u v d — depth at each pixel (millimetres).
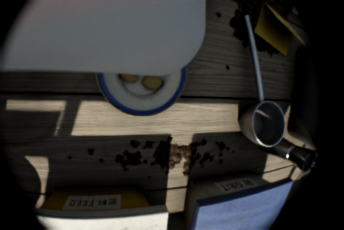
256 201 176
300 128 235
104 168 201
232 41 210
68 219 125
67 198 167
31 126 171
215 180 225
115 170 205
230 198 168
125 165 206
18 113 165
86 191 186
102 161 198
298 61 240
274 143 196
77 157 191
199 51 202
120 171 207
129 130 200
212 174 243
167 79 189
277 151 223
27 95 165
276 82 242
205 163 236
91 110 185
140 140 205
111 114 191
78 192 182
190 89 209
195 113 217
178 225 249
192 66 204
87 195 178
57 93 180
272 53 230
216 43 206
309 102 219
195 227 161
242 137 244
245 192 176
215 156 238
